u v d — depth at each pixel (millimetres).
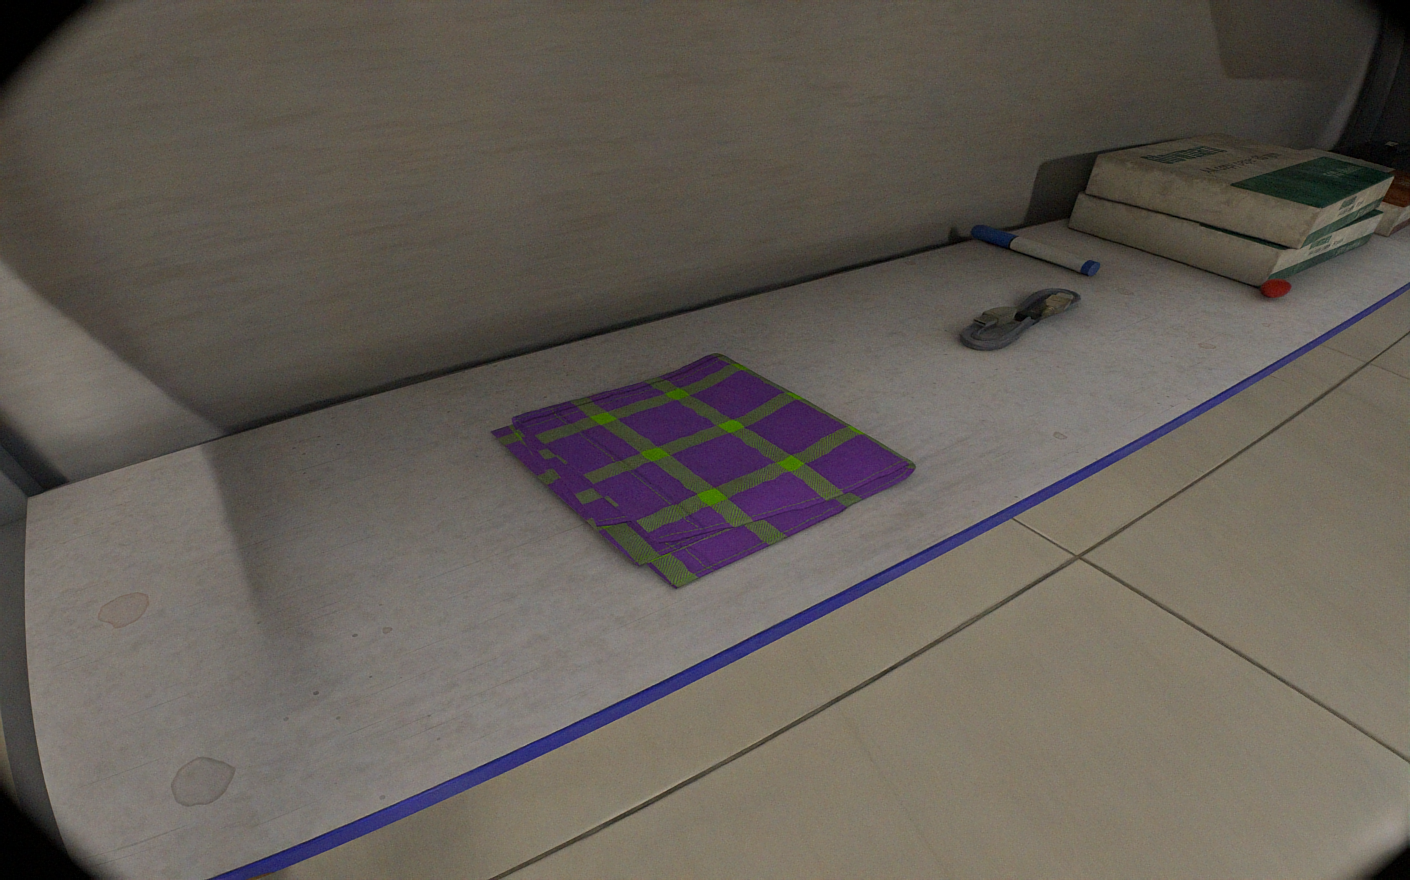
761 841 359
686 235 571
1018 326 535
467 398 464
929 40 564
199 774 242
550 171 473
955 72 603
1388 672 434
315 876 334
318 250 425
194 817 227
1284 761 385
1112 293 607
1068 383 479
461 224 465
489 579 331
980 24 580
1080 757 397
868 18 519
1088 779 385
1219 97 870
